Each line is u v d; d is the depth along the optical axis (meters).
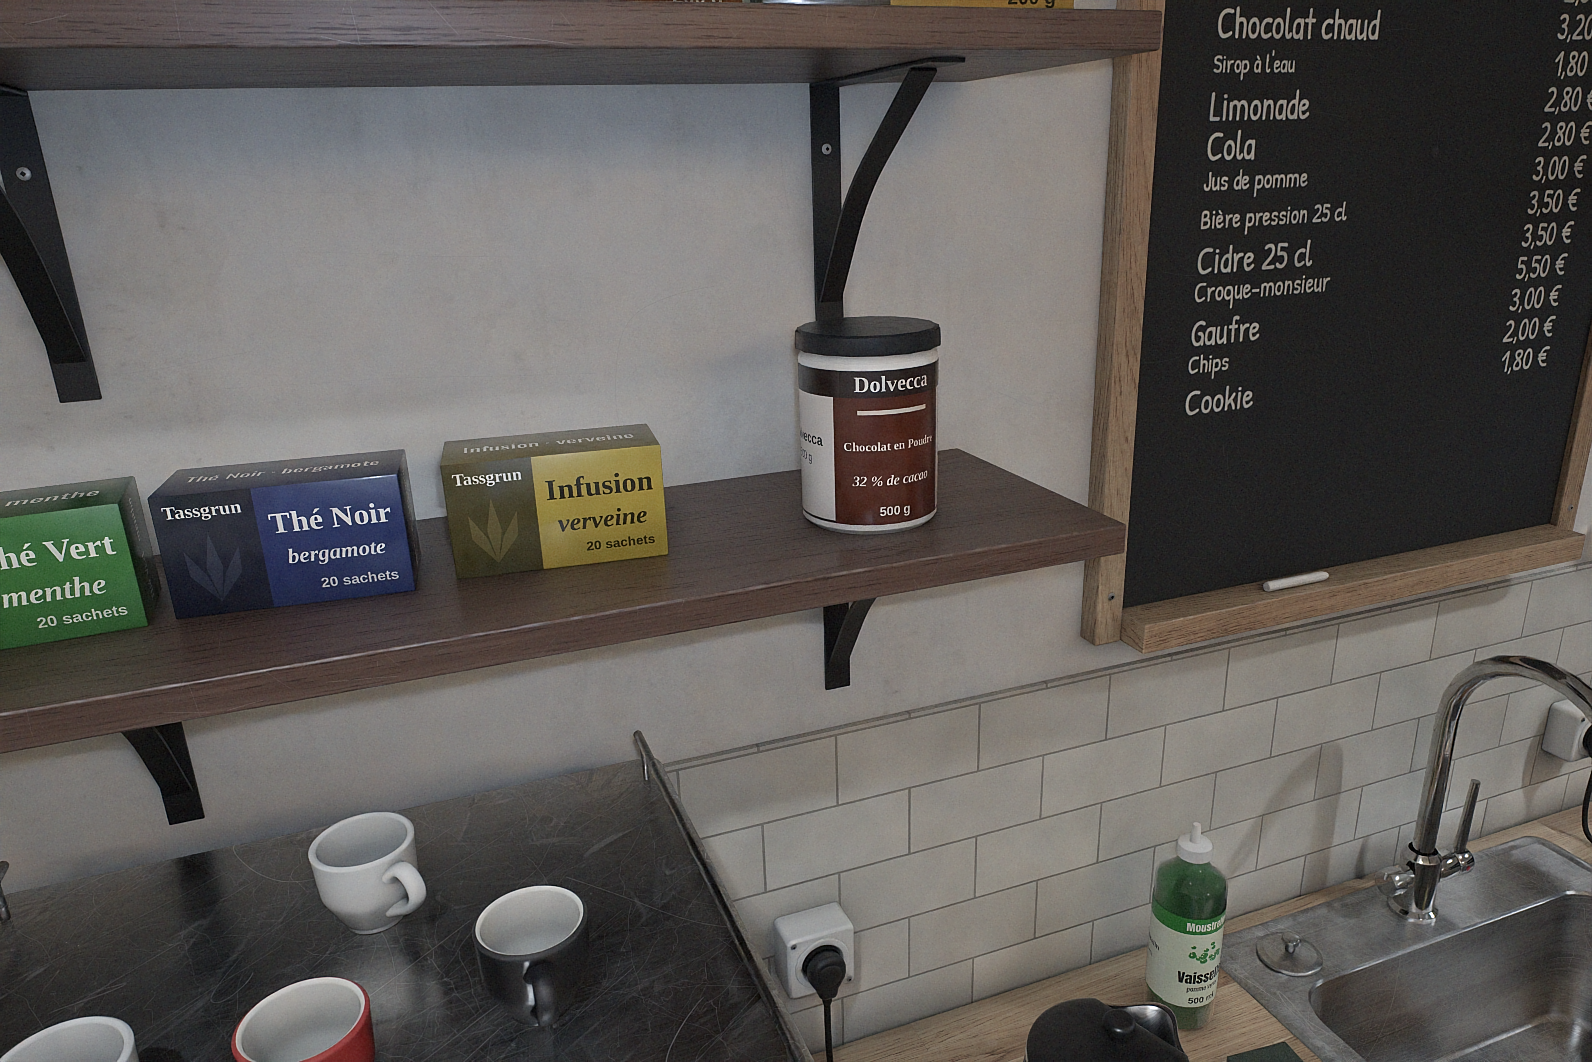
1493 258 1.095
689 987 0.616
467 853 0.745
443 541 0.755
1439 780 1.200
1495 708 1.335
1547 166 1.084
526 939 0.621
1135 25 0.635
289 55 0.518
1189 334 0.988
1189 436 1.023
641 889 0.701
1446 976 1.241
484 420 0.805
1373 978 1.195
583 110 0.766
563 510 0.686
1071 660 1.077
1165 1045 0.808
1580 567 1.312
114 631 0.621
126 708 0.548
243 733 0.810
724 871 0.994
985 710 1.047
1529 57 1.034
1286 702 1.196
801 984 1.017
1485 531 1.214
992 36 0.606
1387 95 0.988
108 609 0.616
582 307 0.806
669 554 0.715
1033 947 1.168
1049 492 0.819
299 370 0.750
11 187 0.659
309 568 0.645
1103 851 1.163
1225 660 1.143
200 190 0.698
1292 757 1.227
